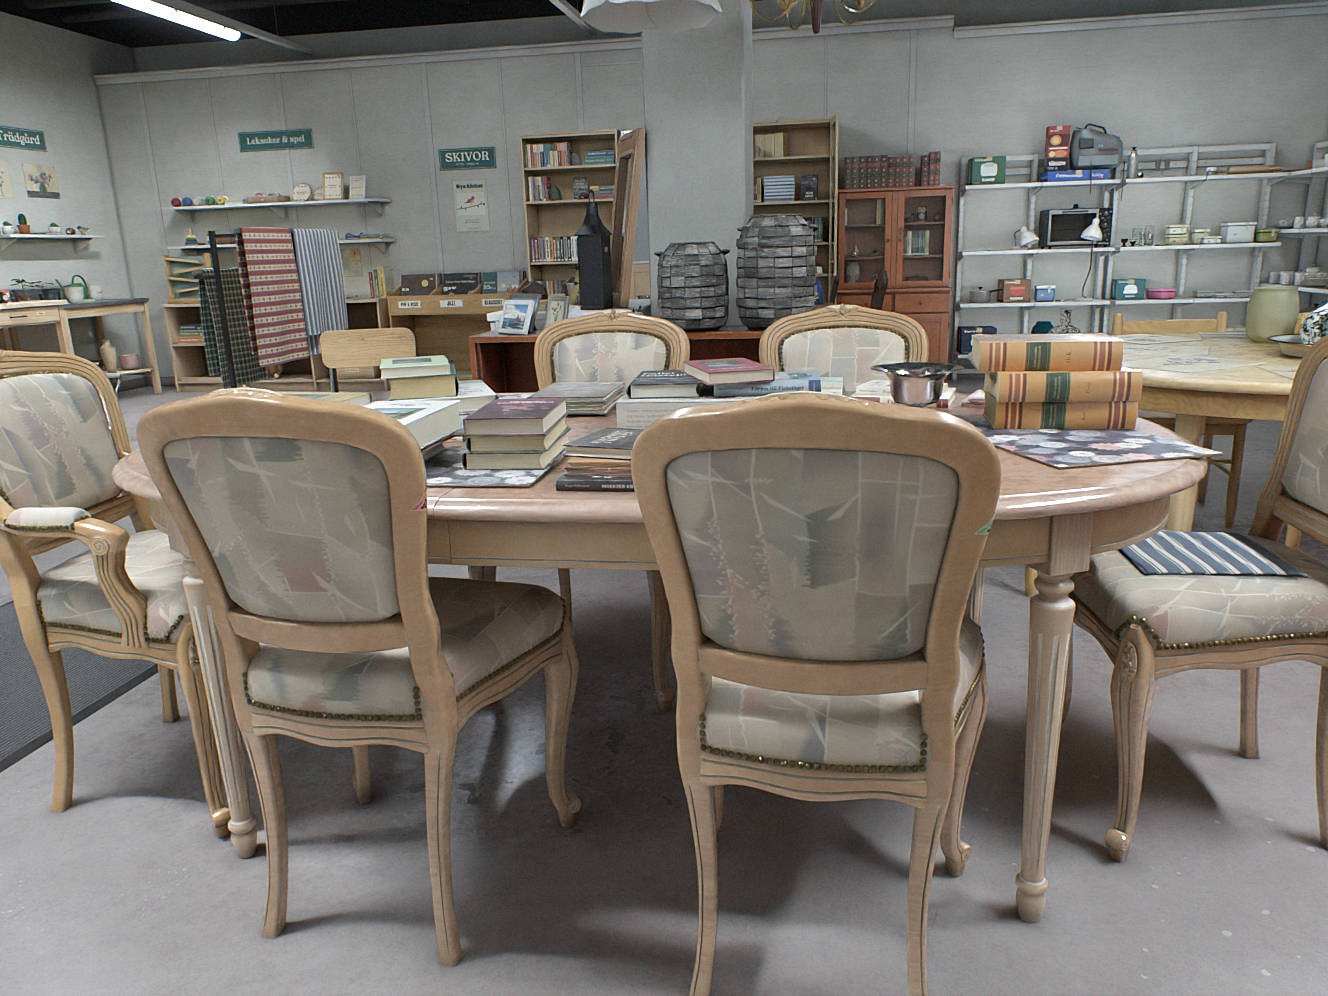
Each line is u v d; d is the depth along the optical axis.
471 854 1.855
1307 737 2.182
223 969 1.575
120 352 8.805
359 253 8.472
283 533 1.375
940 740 1.283
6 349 7.512
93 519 1.790
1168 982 1.483
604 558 1.470
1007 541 1.416
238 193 8.519
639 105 7.770
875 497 1.128
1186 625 1.638
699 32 3.487
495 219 8.198
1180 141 7.196
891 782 1.302
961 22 7.724
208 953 1.613
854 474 1.115
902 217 7.355
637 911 1.681
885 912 1.658
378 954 1.598
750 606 1.245
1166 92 7.130
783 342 2.583
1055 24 7.125
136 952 1.621
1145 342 3.500
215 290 5.814
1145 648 1.645
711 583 1.253
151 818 2.011
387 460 1.301
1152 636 1.643
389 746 2.275
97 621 1.867
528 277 8.278
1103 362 1.758
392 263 8.447
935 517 1.142
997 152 7.421
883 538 1.156
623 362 2.644
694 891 1.728
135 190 8.672
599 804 2.009
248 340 6.124
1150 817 1.903
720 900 1.702
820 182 7.673
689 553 1.249
